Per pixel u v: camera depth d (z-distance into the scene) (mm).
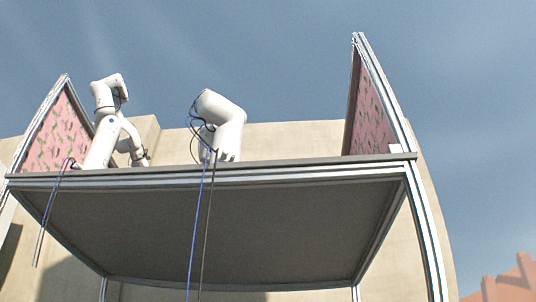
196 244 1231
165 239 1207
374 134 1261
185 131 3631
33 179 895
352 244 1230
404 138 861
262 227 1101
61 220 1159
